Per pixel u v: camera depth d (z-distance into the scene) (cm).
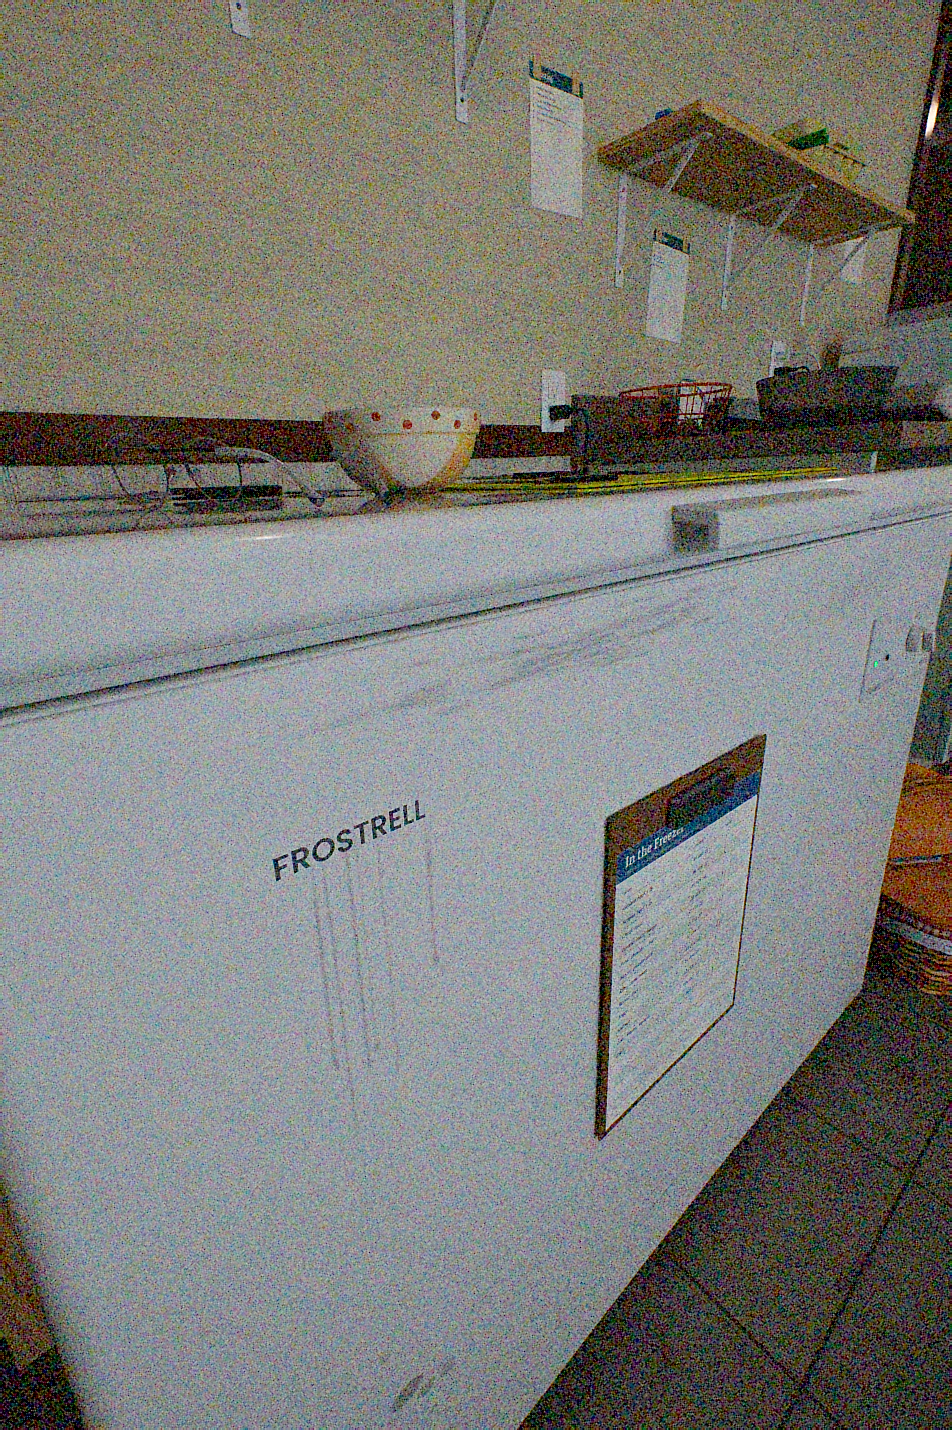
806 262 186.0
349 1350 43.1
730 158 131.5
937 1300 73.9
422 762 35.3
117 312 85.2
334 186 98.9
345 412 53.2
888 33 184.6
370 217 103.4
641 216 140.9
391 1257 43.7
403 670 33.0
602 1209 63.6
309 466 106.2
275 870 30.9
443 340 116.7
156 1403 33.9
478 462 128.0
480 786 38.7
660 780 52.1
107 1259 30.1
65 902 25.2
